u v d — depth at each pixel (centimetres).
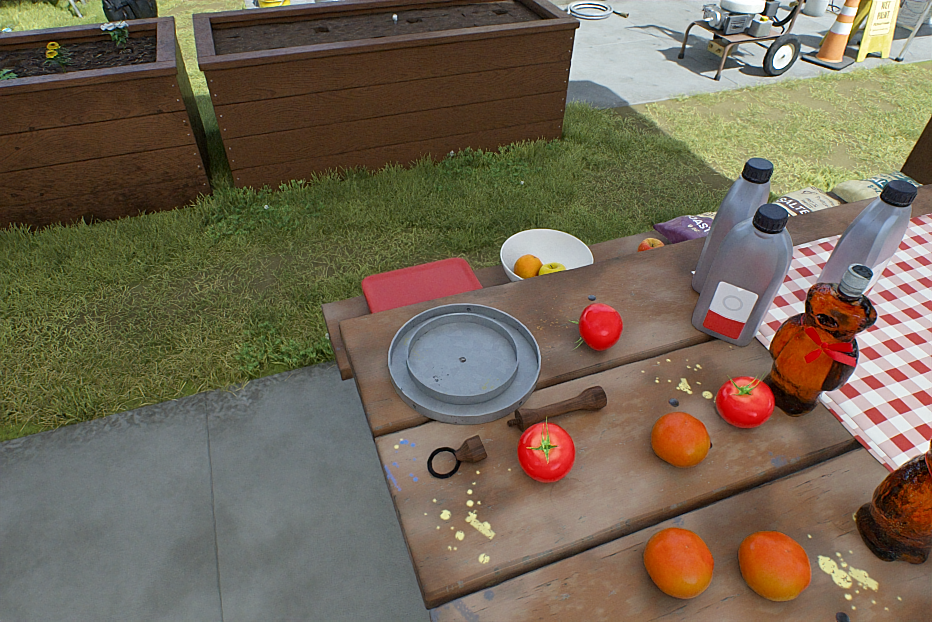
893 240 90.0
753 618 65.5
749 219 84.6
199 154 245.3
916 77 382.1
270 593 140.3
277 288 221.0
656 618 65.4
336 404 181.3
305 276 226.3
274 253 236.0
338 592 140.8
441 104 268.6
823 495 76.7
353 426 175.5
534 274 147.8
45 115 216.3
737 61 393.6
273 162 258.8
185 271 224.7
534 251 157.7
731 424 82.5
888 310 102.6
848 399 87.9
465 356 92.3
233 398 182.3
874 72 385.1
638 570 69.3
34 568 143.4
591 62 387.3
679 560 64.0
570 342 96.0
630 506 75.2
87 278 221.8
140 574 142.9
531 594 67.1
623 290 105.6
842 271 94.3
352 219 249.8
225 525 152.4
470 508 74.6
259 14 267.4
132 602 138.2
